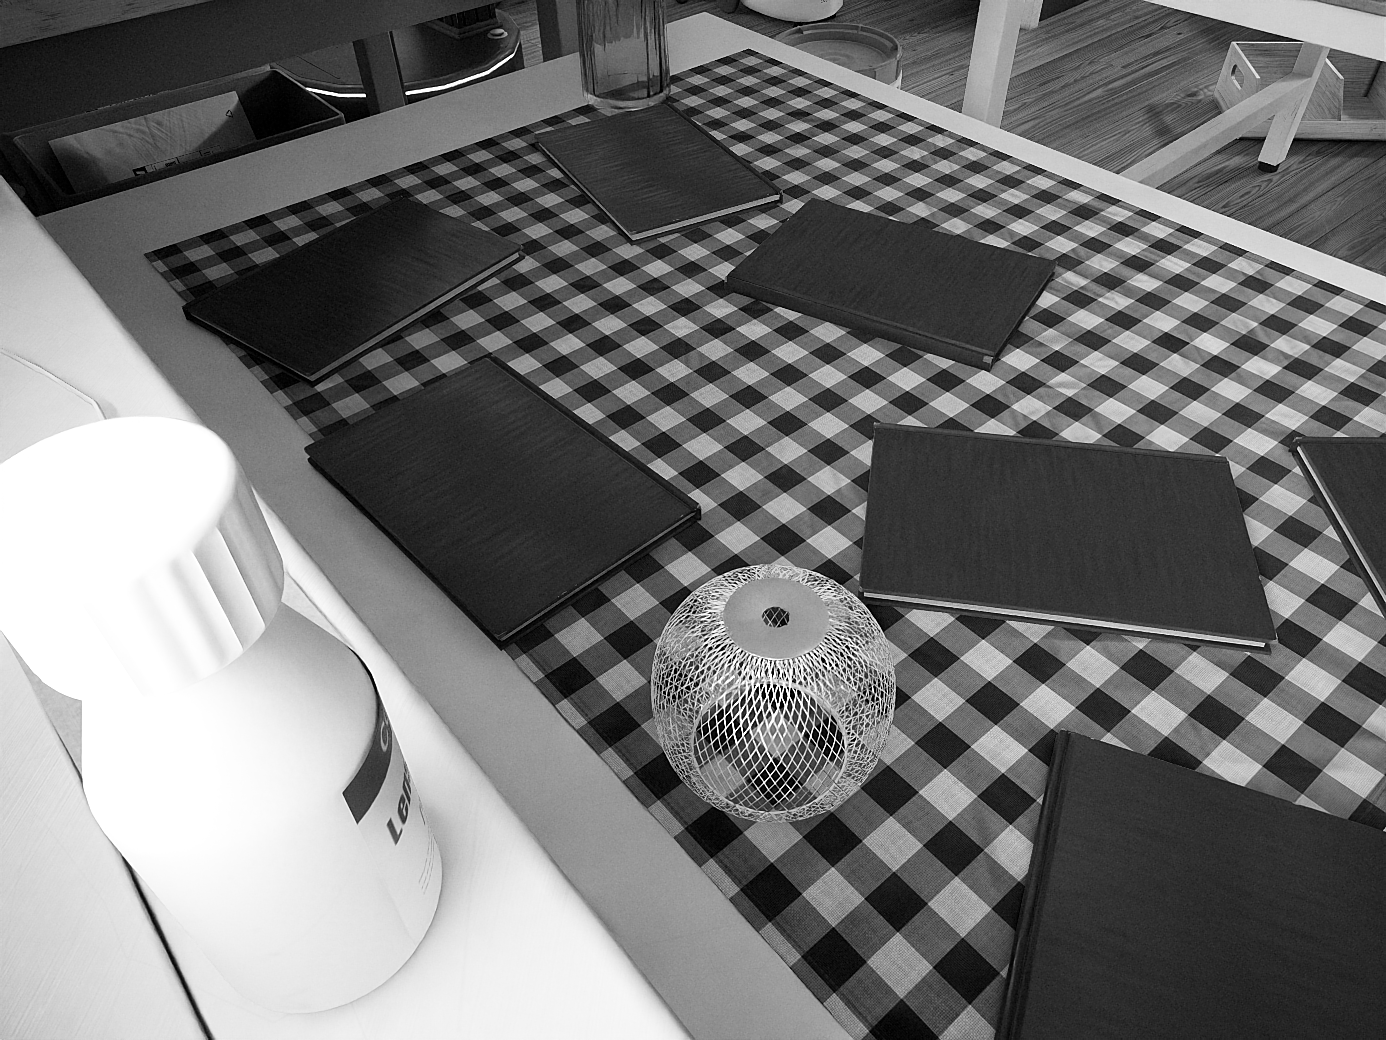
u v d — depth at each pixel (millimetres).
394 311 683
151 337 687
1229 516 533
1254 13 1174
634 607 510
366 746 121
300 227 788
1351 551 526
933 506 542
